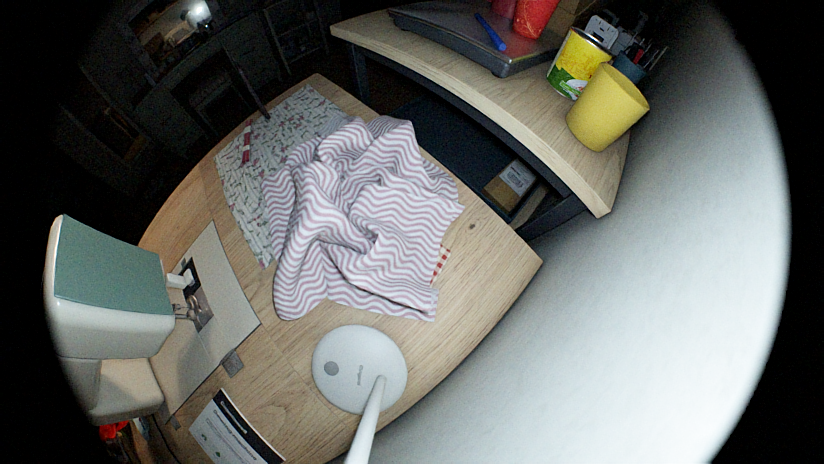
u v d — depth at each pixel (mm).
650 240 99
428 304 208
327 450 175
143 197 1039
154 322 102
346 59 1599
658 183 117
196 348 201
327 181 236
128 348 65
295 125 339
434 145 629
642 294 81
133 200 1000
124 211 1014
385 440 168
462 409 145
